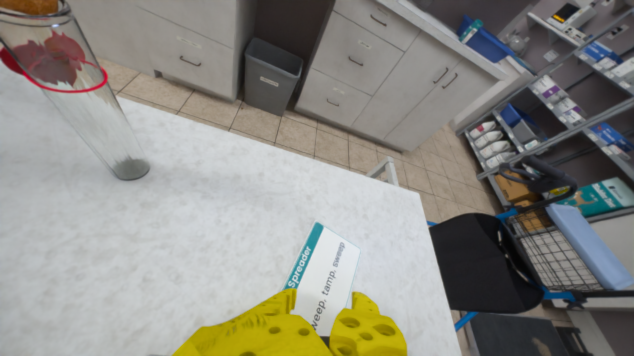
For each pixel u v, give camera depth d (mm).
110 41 1120
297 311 138
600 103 1916
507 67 2310
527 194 1963
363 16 1062
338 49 1203
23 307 94
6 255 100
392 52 1198
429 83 1340
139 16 973
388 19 1066
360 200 215
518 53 2613
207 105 1342
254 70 1255
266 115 1516
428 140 2392
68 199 121
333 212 193
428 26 1066
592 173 1847
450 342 173
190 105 1287
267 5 1305
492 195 2332
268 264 147
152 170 148
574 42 2012
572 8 2158
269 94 1398
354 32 1125
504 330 1320
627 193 1435
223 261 136
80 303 102
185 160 161
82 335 97
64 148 133
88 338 97
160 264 122
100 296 106
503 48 1171
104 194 129
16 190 114
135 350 101
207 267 131
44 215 113
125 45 1132
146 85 1233
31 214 111
